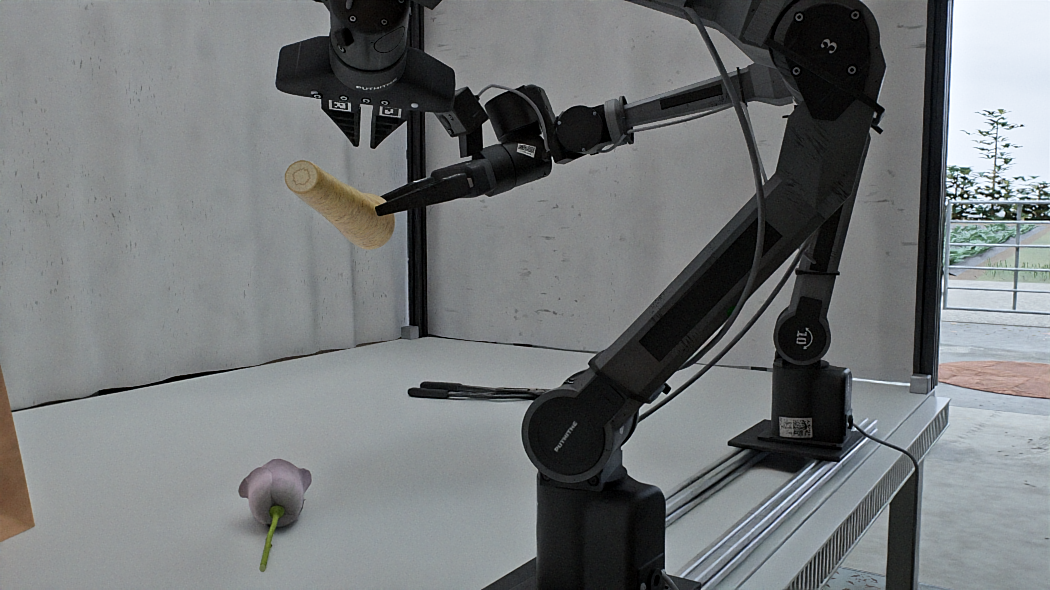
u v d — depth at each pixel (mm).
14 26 1300
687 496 877
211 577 729
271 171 1712
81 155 1406
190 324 1591
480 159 1070
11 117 1304
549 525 611
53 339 1374
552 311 1880
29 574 734
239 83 1630
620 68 1732
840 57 511
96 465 1041
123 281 1466
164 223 1541
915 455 1180
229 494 938
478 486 964
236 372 1613
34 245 1344
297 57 715
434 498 925
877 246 1510
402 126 2015
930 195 1422
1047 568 2602
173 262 1561
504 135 1113
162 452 1096
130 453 1091
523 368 1649
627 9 1715
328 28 1798
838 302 1555
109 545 797
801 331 1012
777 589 712
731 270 559
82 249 1407
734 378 1551
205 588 708
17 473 824
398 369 1641
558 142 1097
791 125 529
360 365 1681
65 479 988
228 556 773
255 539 812
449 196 1013
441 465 1041
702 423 1236
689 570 694
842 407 1012
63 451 1100
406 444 1132
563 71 1813
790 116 527
